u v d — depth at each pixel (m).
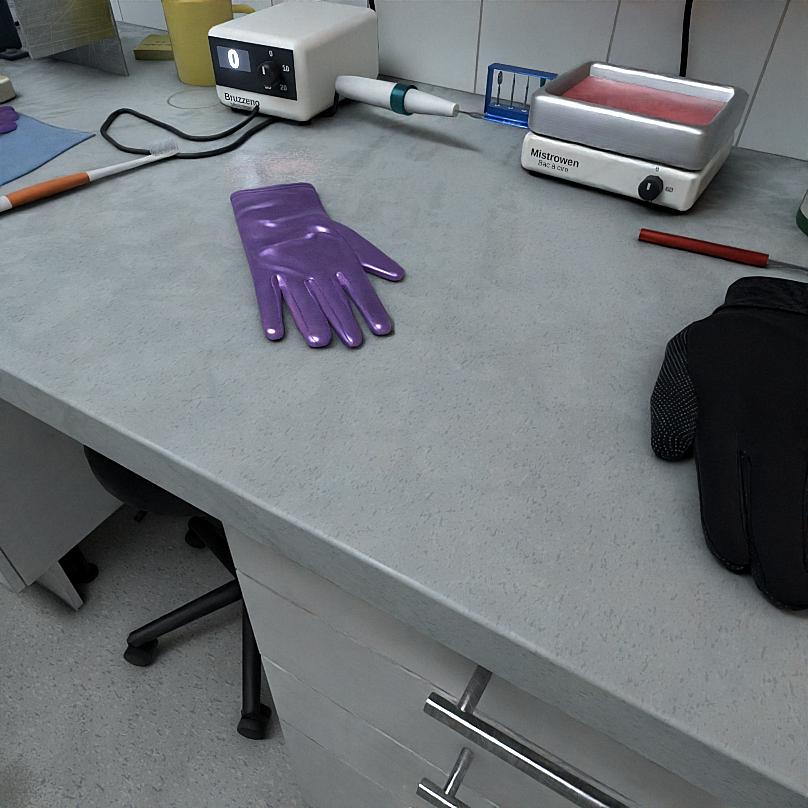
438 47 0.772
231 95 0.703
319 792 0.817
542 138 0.585
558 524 0.320
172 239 0.518
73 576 1.322
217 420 0.369
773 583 0.281
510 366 0.408
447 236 0.528
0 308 0.446
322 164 0.627
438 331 0.434
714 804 0.348
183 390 0.388
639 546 0.311
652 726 0.260
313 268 0.470
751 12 0.602
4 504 1.033
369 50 0.748
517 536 0.314
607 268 0.495
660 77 0.609
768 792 0.246
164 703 1.141
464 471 0.344
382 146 0.662
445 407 0.380
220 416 0.372
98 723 1.115
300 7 0.735
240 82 0.686
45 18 0.705
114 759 1.073
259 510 0.331
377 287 0.472
